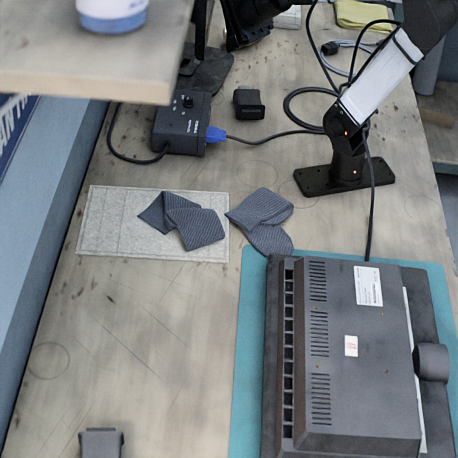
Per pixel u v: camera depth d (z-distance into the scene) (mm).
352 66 1327
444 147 2671
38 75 542
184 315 1122
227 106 1553
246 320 1121
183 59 1653
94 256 1199
